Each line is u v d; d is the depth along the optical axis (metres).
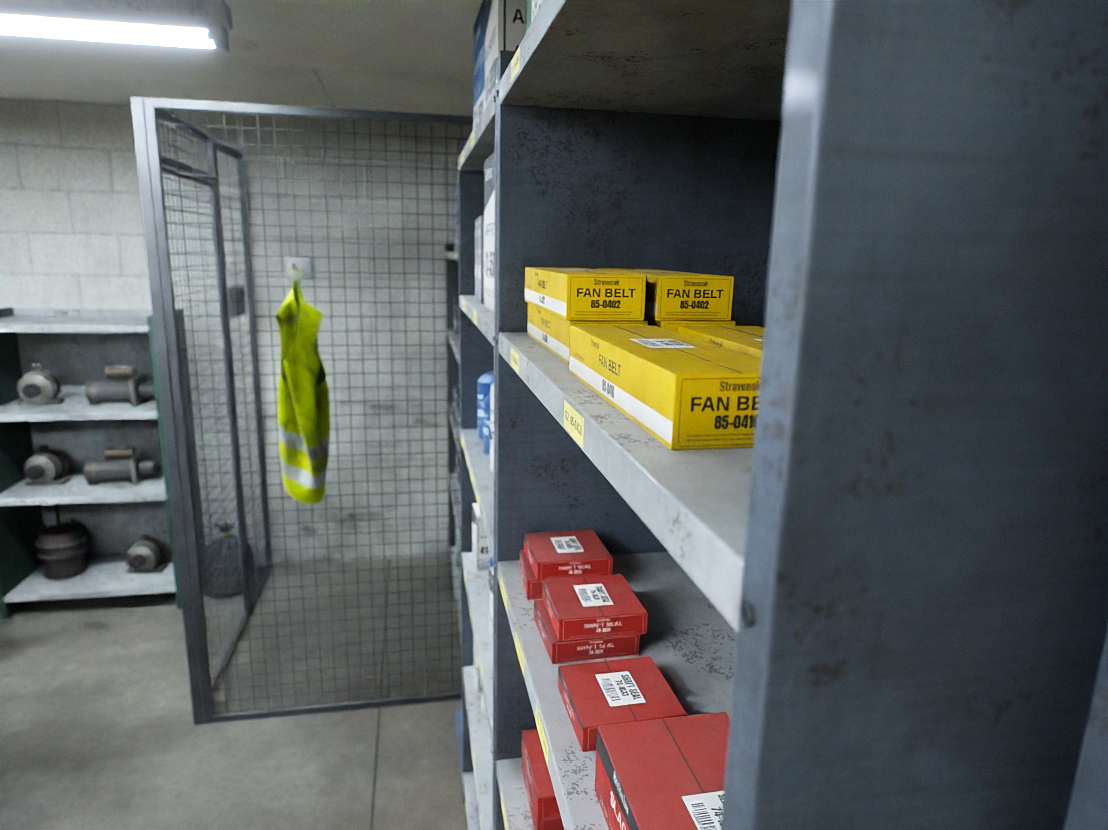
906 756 0.301
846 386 0.257
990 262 0.256
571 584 0.983
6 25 1.844
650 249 1.122
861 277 0.248
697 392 0.456
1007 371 0.268
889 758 0.299
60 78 2.895
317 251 3.734
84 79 2.903
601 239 1.104
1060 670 0.306
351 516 4.084
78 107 3.394
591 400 0.614
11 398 3.494
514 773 1.246
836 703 0.288
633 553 1.235
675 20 0.646
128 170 3.491
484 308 1.552
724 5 0.604
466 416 2.057
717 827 0.558
